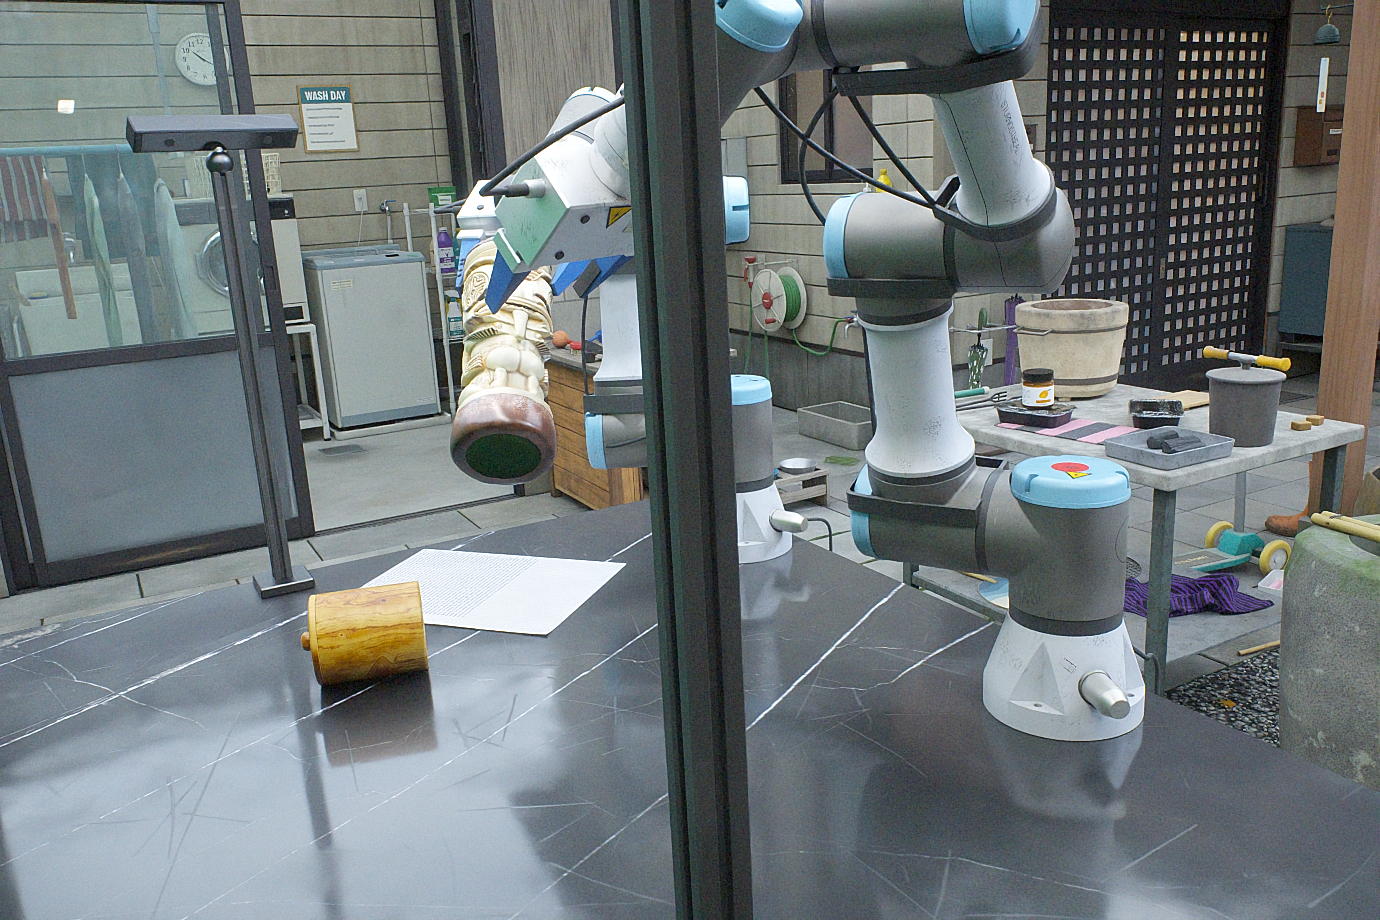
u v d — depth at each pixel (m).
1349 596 2.015
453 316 6.213
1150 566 2.295
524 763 0.889
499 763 0.891
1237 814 0.772
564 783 0.857
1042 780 0.826
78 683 1.081
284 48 6.033
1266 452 2.327
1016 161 0.722
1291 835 0.746
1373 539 2.108
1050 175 0.759
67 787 0.890
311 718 0.984
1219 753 0.850
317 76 6.141
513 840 0.787
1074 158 5.171
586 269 0.819
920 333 0.857
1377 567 1.991
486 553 1.390
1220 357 3.414
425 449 5.660
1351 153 3.175
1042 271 0.773
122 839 0.814
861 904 0.700
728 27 0.601
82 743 0.961
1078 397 2.913
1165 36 5.308
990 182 0.731
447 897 0.728
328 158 6.252
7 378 3.738
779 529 1.315
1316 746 2.106
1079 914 0.680
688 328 0.313
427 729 0.953
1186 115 5.532
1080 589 0.866
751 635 1.108
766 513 1.315
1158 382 5.763
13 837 0.824
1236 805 0.783
